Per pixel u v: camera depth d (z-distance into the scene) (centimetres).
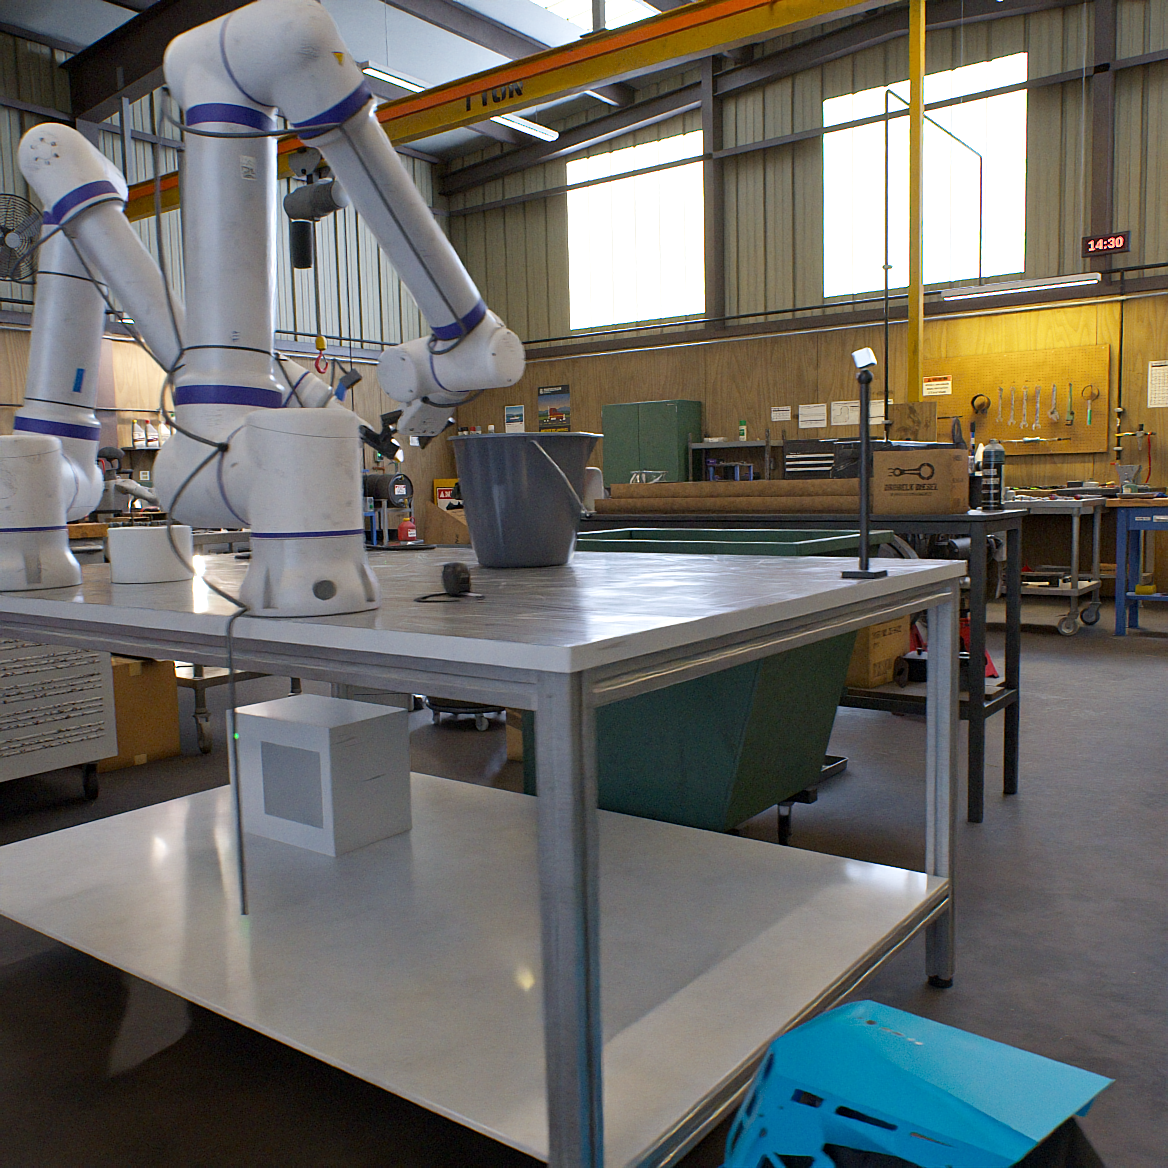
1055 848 307.6
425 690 132.7
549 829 122.8
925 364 976.5
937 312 968.6
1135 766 390.2
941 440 974.2
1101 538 905.6
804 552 251.1
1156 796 353.9
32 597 188.6
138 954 195.2
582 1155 124.9
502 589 182.7
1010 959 238.3
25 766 351.9
